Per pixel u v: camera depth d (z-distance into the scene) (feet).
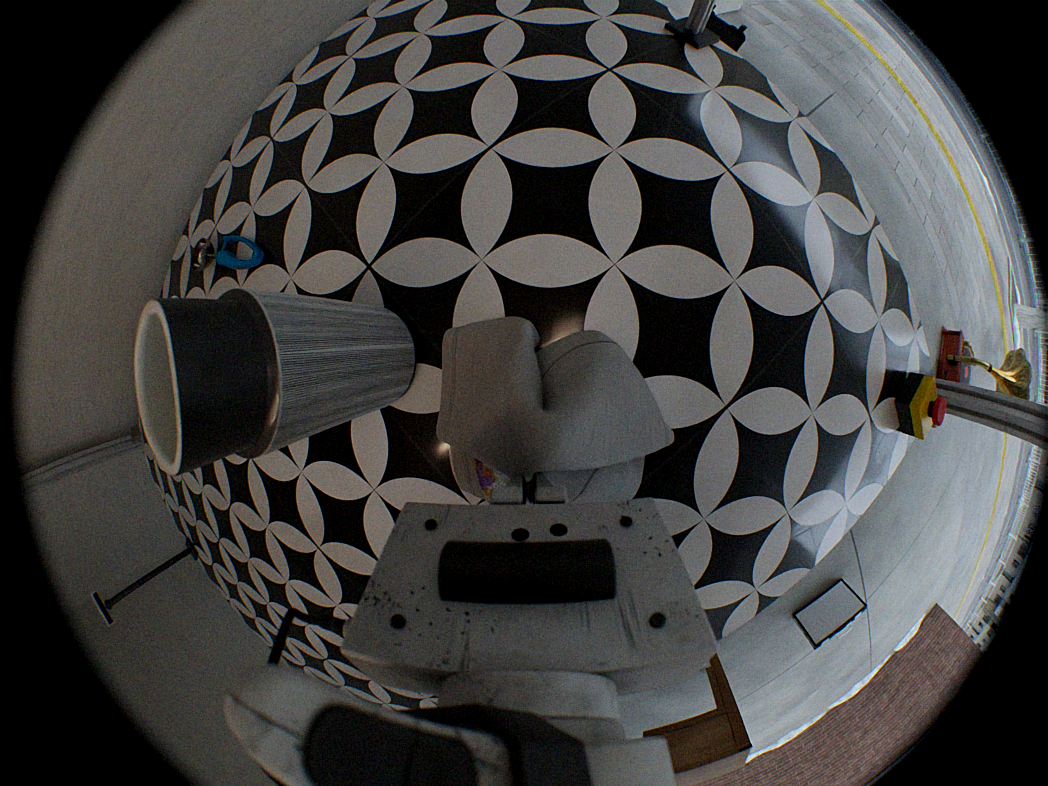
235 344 0.364
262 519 1.265
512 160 0.887
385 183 0.936
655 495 1.011
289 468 1.169
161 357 0.330
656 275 0.904
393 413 1.062
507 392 0.695
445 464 1.070
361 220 0.966
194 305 0.303
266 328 0.426
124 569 1.455
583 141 0.852
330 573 1.250
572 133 0.850
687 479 0.991
